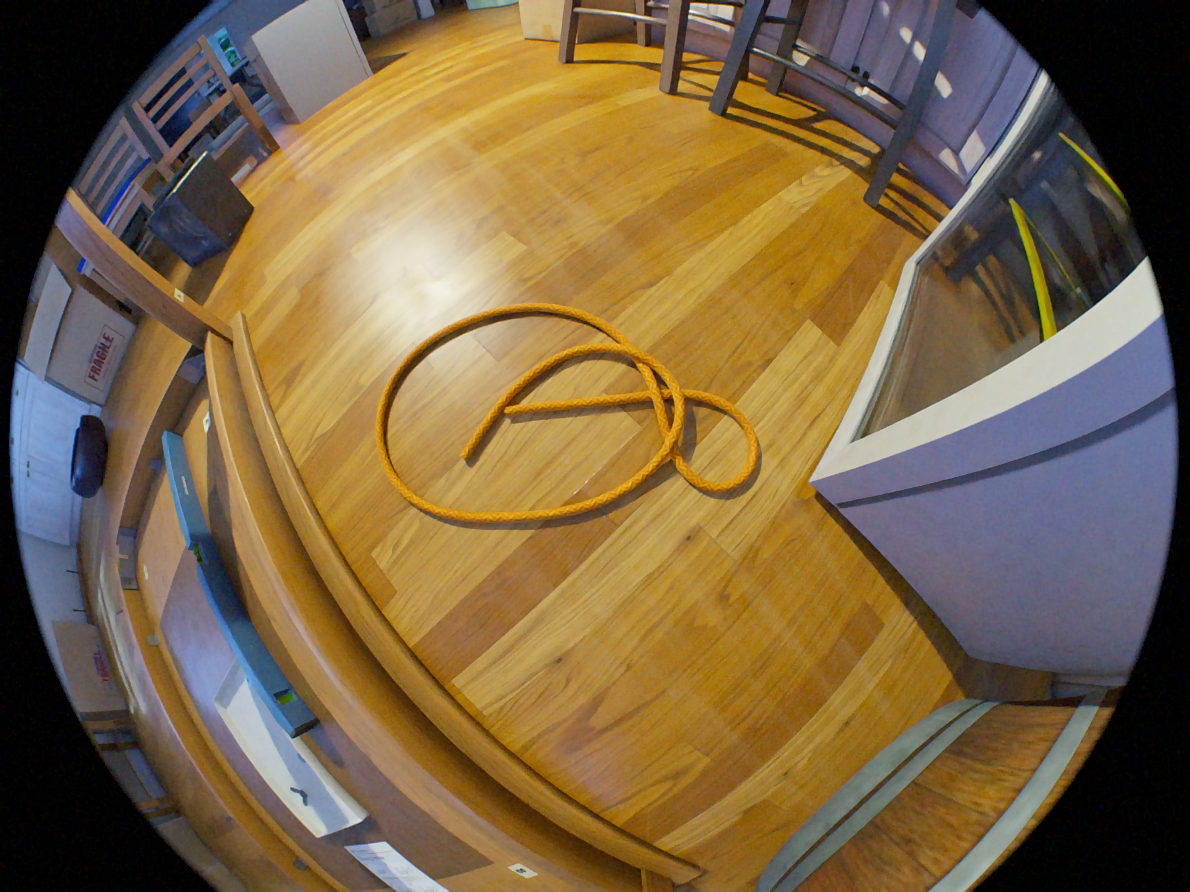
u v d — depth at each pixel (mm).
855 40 292
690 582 350
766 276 435
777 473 372
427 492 380
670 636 337
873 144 563
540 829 237
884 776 216
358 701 241
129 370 518
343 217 512
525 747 308
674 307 424
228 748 247
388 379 416
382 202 511
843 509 333
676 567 354
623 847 247
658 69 633
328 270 476
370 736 288
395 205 504
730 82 459
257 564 340
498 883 222
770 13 369
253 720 274
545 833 235
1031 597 130
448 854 237
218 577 312
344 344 434
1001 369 119
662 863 234
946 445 163
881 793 192
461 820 258
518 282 441
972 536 181
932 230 478
